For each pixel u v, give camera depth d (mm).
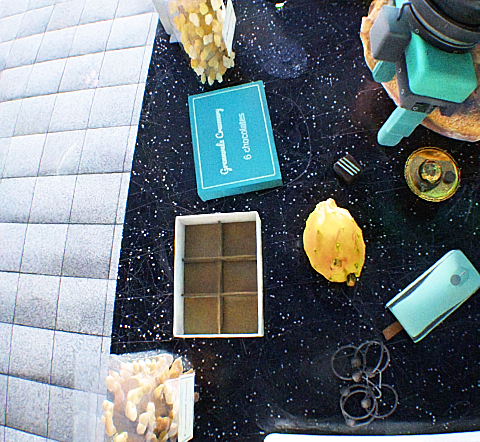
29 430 1356
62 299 1487
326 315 489
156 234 558
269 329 496
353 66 582
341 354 472
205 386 488
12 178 1698
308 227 482
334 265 452
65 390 1381
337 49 595
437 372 444
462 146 518
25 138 1750
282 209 538
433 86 277
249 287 511
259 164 535
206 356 499
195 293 521
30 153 1717
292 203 538
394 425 435
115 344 523
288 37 617
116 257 1497
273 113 581
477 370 434
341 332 480
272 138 543
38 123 1760
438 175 445
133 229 566
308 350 480
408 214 506
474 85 270
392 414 440
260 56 615
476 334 447
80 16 1932
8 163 1728
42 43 1925
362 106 560
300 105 577
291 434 454
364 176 531
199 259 517
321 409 457
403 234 500
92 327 1434
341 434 444
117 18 1871
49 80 1829
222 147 552
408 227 501
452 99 288
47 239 1573
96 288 1475
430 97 293
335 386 462
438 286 446
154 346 514
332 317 487
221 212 551
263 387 477
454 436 385
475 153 512
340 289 495
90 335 1429
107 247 1515
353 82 574
